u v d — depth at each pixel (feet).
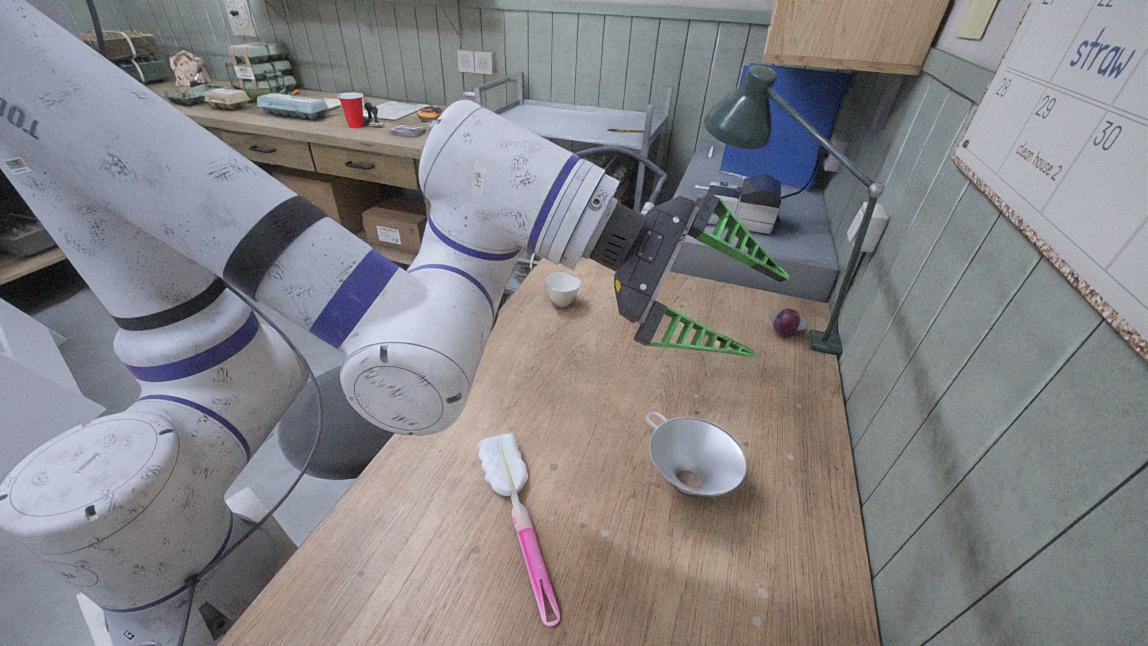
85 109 0.964
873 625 1.751
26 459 1.642
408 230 7.063
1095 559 1.002
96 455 1.665
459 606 1.773
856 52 2.808
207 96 6.732
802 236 3.901
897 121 3.029
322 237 1.164
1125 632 0.902
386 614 1.743
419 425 1.257
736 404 2.656
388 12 6.886
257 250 1.091
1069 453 1.136
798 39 2.873
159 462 1.656
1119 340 1.075
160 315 1.824
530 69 6.624
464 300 1.356
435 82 7.232
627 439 2.436
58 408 4.819
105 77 1.003
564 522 2.058
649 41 5.916
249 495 2.584
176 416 1.871
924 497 1.706
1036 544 1.168
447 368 1.161
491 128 1.350
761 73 2.717
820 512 2.125
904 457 1.919
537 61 6.530
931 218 2.210
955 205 2.018
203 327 1.922
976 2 2.253
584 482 2.223
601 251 1.430
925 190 2.349
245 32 7.905
